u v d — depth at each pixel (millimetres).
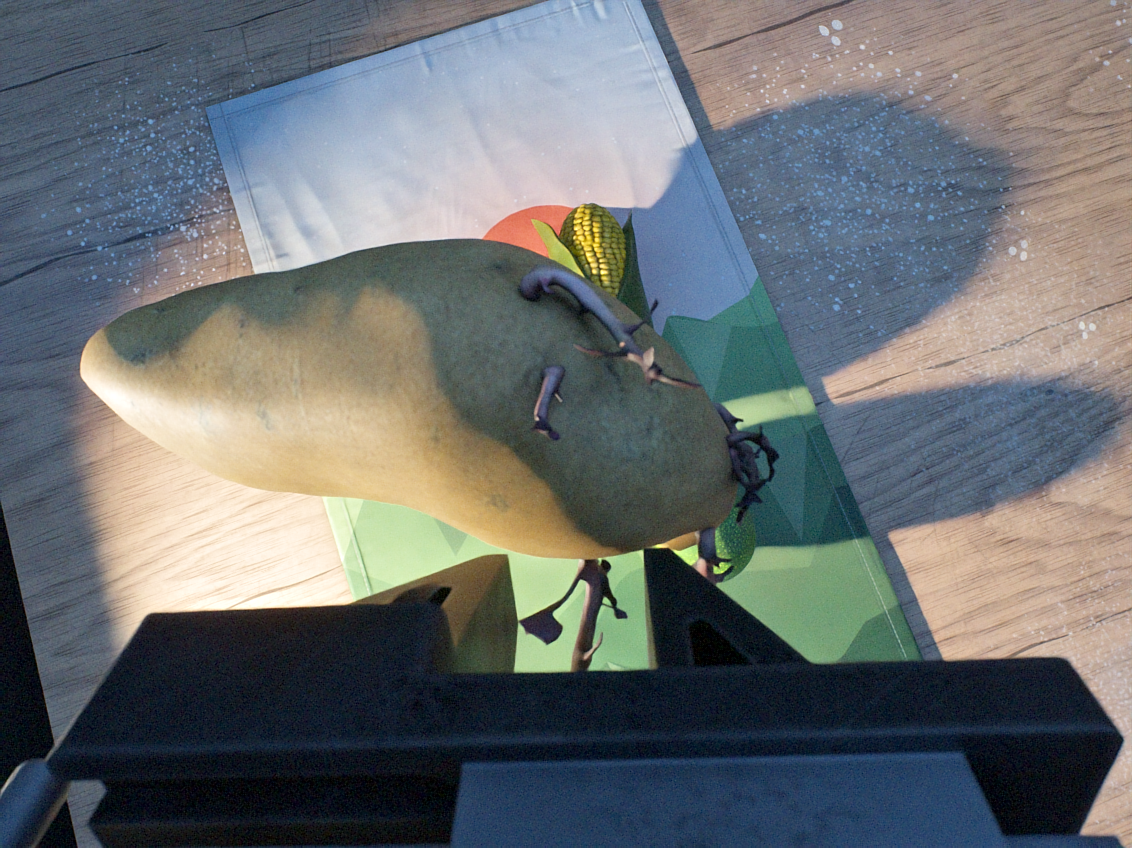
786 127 475
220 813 66
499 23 484
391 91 474
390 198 460
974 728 57
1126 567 426
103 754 61
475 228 457
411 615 72
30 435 435
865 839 53
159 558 422
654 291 451
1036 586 423
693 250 456
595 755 59
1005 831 63
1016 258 460
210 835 67
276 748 60
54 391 440
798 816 54
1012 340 450
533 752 59
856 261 459
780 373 442
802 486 430
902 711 58
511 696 63
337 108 471
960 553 427
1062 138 475
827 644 413
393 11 488
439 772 61
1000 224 464
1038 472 436
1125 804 403
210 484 430
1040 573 425
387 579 418
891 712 58
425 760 60
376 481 120
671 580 110
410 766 61
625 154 467
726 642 99
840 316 452
